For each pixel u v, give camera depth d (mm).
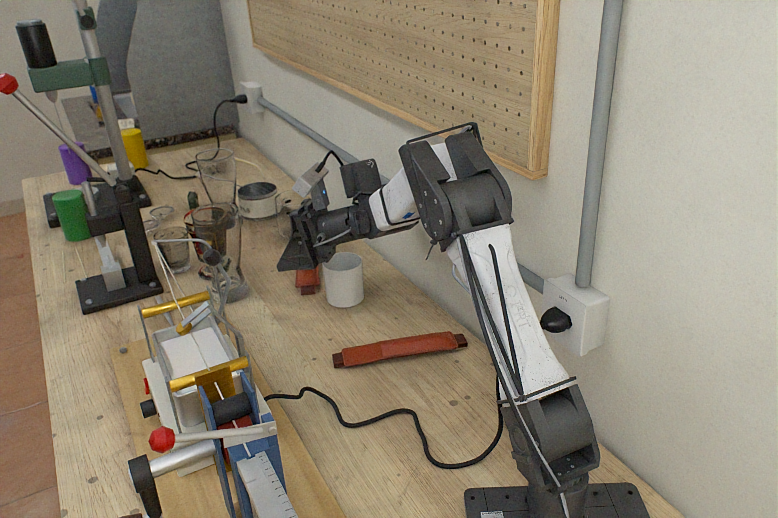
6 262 3363
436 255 1152
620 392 814
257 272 1283
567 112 765
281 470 673
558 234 838
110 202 1576
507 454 834
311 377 989
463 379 967
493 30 814
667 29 619
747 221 598
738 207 602
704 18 583
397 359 1017
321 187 1057
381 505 773
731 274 628
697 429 719
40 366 2569
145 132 1996
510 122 832
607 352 816
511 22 781
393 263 1328
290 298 1192
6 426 2276
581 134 754
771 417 632
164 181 1745
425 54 970
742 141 582
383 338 1068
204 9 1937
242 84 1823
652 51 640
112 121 1552
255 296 1204
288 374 998
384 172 1251
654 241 700
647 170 683
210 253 805
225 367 744
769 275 593
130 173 1624
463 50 882
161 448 579
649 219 698
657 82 644
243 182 1711
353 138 1340
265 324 1121
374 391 953
